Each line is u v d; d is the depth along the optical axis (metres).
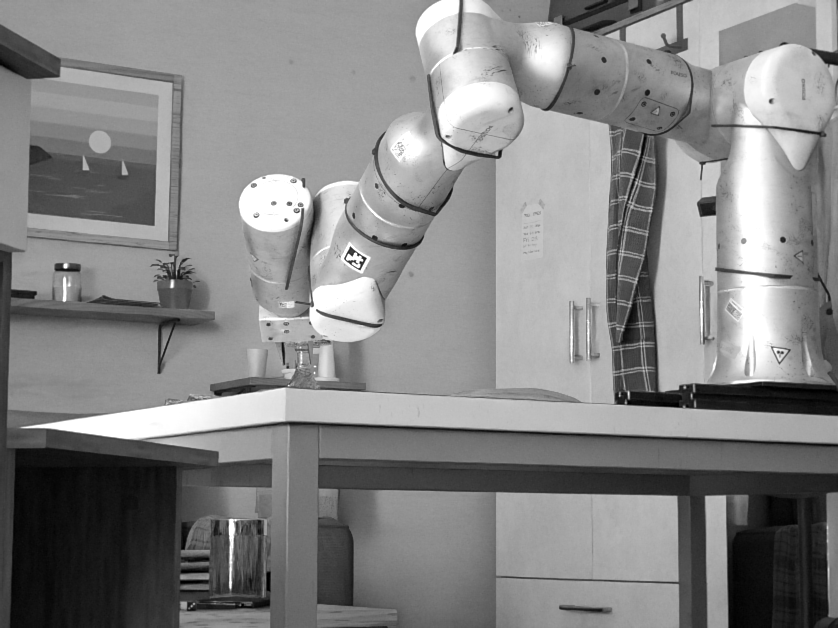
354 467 2.969
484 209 5.305
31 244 4.641
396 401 1.954
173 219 4.814
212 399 2.035
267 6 5.032
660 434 2.128
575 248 4.878
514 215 5.149
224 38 4.959
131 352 4.740
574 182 4.902
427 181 2.259
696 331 4.414
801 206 2.310
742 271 2.302
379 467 2.993
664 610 4.454
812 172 2.333
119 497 1.765
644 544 4.539
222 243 4.895
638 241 4.491
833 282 3.600
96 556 1.764
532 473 3.143
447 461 1.990
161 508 1.754
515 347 5.102
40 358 4.621
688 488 3.310
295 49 5.060
